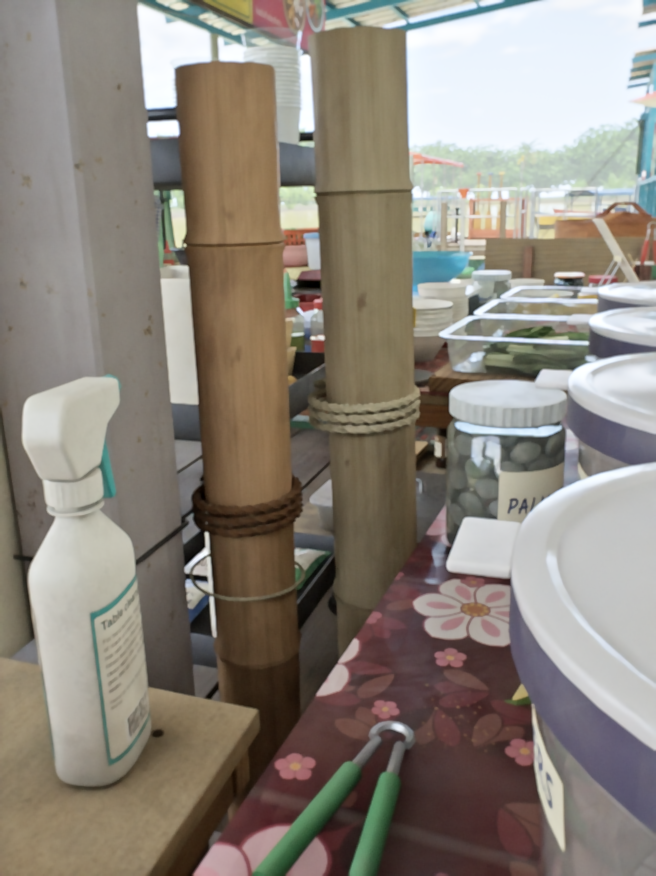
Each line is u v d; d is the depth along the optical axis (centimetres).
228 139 73.3
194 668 139.3
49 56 62.1
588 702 21.4
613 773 20.8
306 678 135.8
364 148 80.8
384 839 40.4
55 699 47.5
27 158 65.3
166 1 621.0
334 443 92.8
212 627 124.5
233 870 40.4
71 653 46.2
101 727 47.9
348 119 80.1
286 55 117.5
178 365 105.5
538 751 28.4
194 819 47.9
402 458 91.4
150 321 75.9
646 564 28.0
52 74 62.4
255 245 76.8
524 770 46.9
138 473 75.9
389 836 42.3
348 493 92.8
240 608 87.7
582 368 59.2
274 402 82.3
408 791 45.6
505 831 42.5
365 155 81.0
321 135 82.7
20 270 68.6
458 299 180.0
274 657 89.8
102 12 65.5
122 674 48.6
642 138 1373.5
